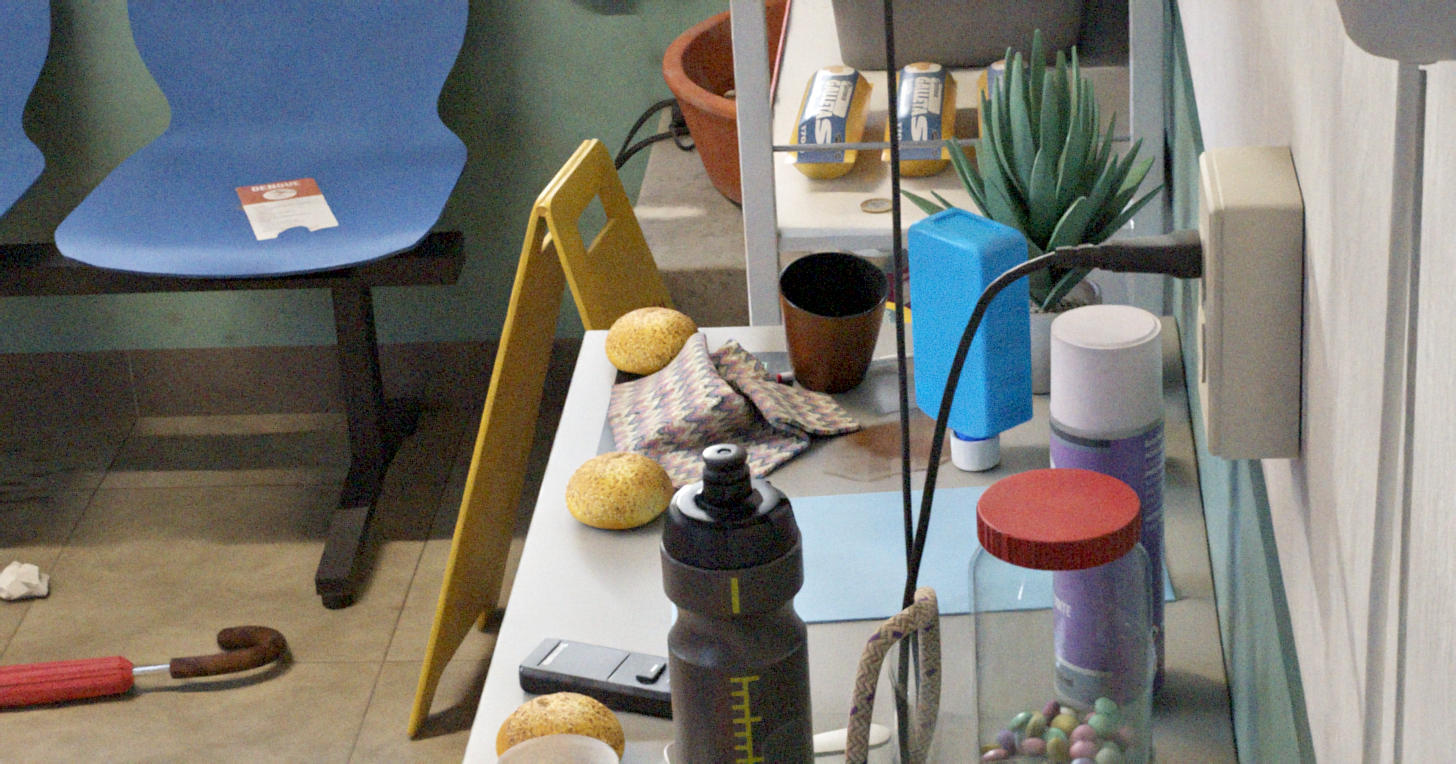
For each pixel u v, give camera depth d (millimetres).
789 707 1616
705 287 3443
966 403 2082
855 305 2262
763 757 1618
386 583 3739
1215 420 1341
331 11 3867
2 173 3849
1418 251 699
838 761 1791
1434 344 903
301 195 3720
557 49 3953
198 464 4074
